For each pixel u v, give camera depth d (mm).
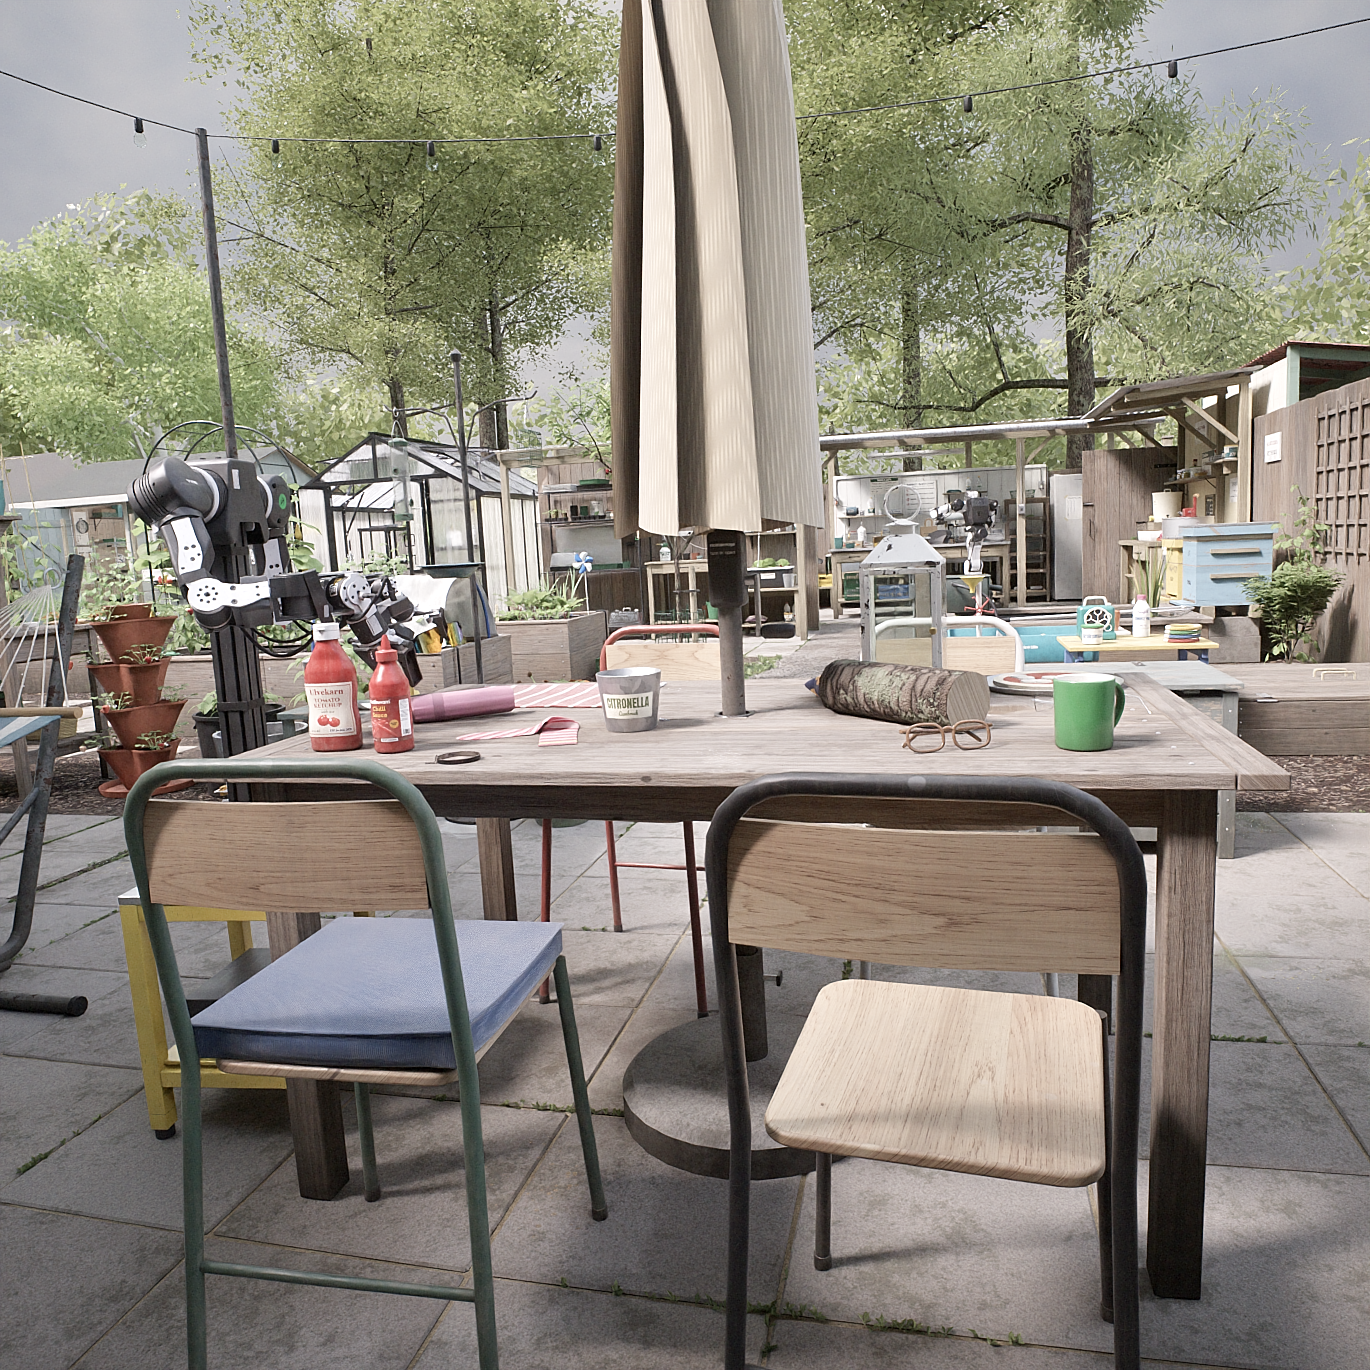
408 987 1295
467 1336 1356
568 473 11845
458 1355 1323
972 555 12073
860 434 12005
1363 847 3147
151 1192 1704
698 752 1488
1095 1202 1571
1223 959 2408
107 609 4722
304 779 1508
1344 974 2286
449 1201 1650
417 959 1385
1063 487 13692
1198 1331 1295
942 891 864
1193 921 1278
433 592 6259
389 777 1052
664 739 1600
